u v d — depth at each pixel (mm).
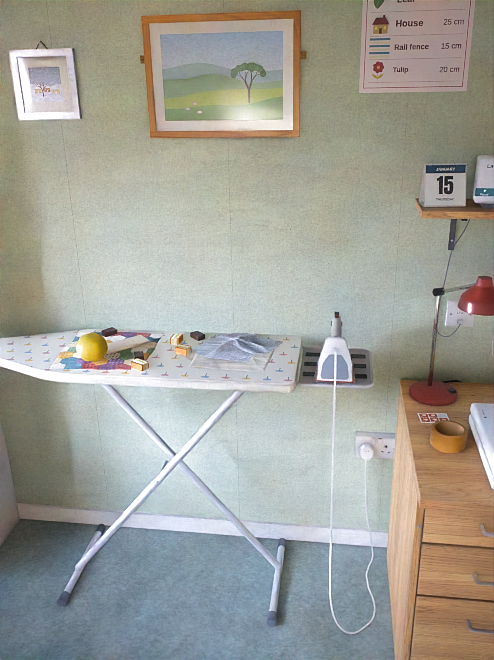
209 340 2073
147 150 2011
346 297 2099
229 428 2349
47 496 2590
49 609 2186
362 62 1827
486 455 1626
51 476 2549
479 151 1876
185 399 2330
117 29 1891
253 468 2400
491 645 1715
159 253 2134
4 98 2014
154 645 2039
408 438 1810
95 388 2366
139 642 2051
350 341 2155
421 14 1762
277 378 1812
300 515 2449
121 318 2244
